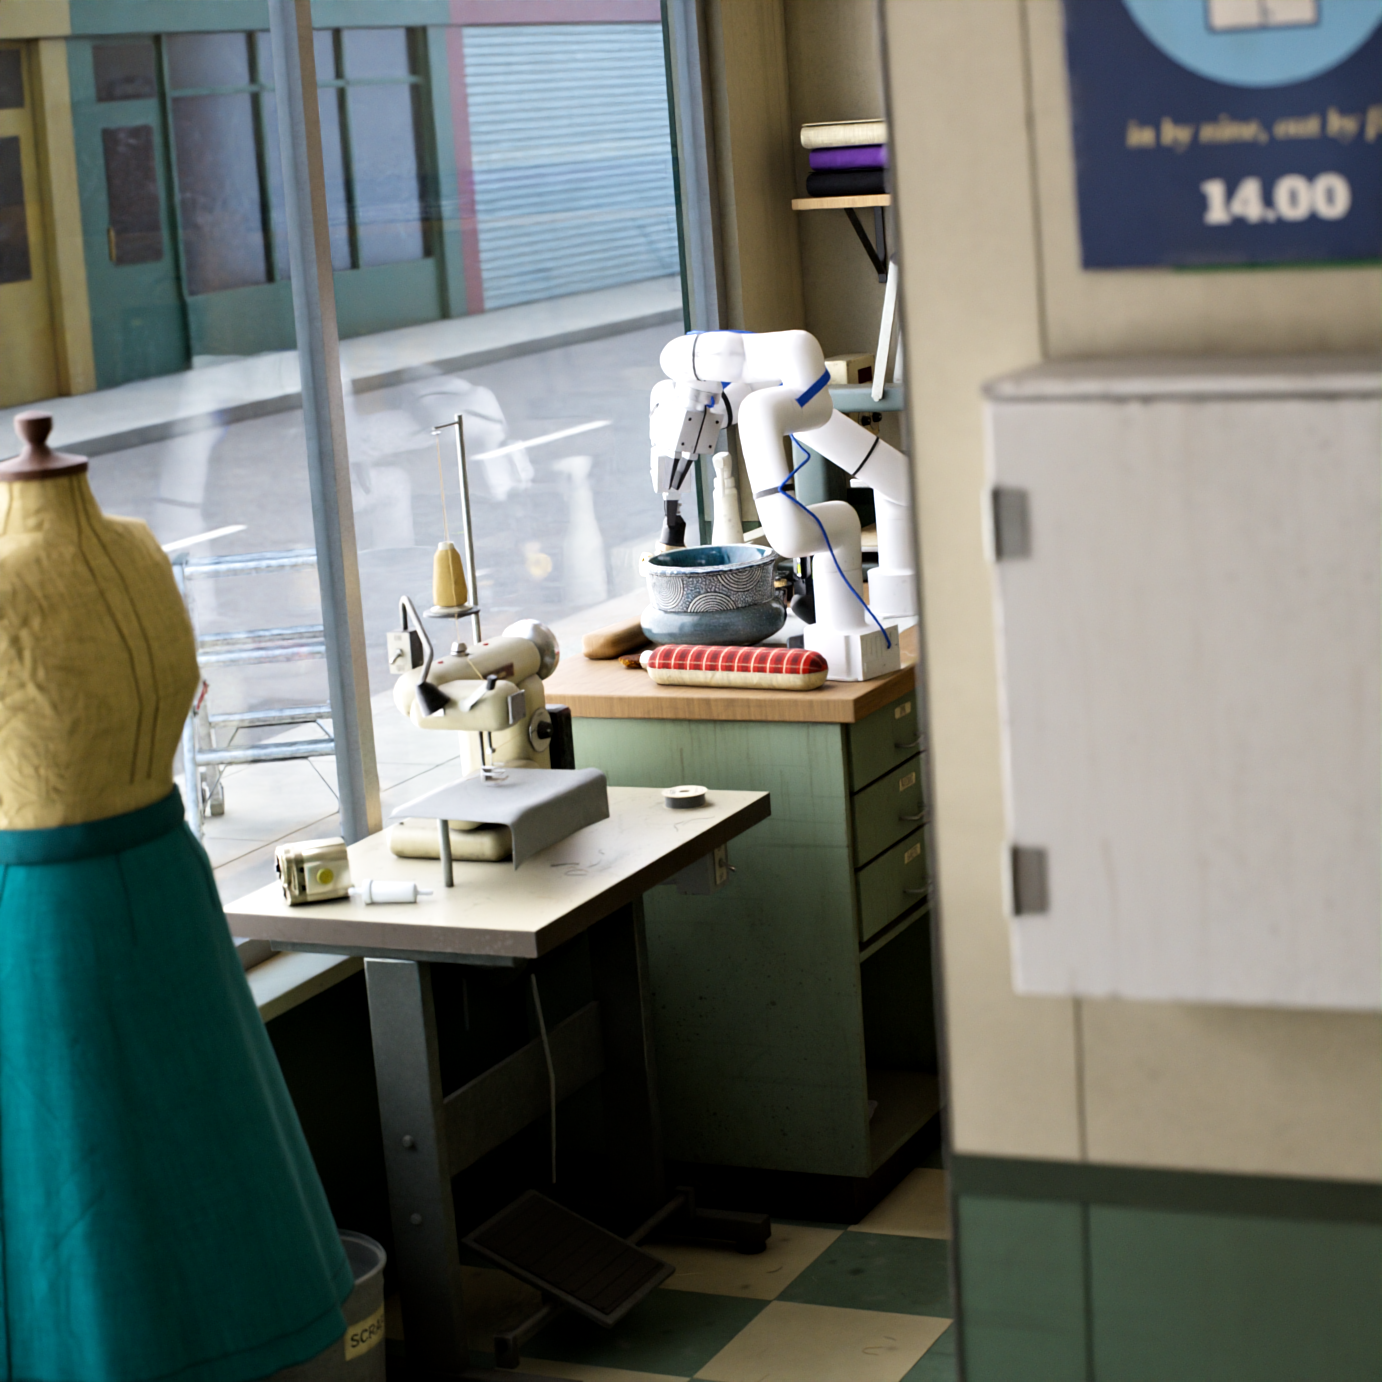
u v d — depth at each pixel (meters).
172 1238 3.220
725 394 5.284
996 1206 2.333
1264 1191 2.231
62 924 3.185
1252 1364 2.266
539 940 4.055
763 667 4.832
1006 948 2.286
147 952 3.238
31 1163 3.183
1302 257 2.075
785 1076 4.922
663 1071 5.019
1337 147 2.048
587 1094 5.092
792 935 4.865
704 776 4.876
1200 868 2.050
